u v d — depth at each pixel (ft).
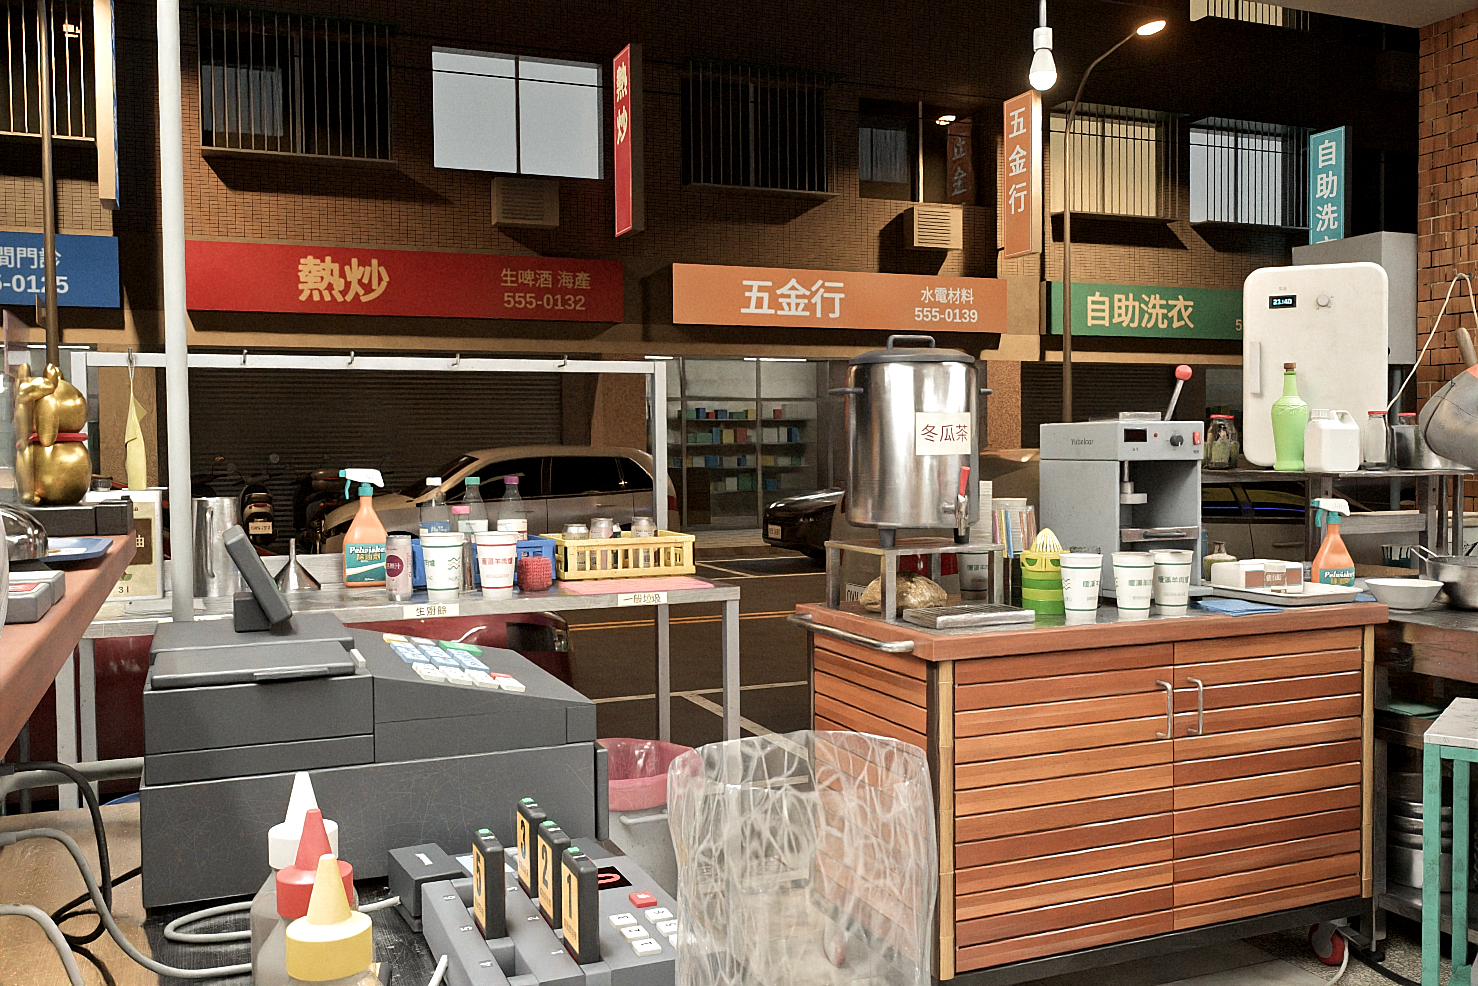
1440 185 14.025
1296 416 11.191
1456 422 8.106
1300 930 10.590
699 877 12.046
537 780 3.861
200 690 3.507
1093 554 9.011
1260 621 9.097
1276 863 9.308
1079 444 9.974
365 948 1.991
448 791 3.760
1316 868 9.456
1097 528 9.799
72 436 4.254
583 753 3.914
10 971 3.114
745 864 12.403
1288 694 9.305
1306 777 9.394
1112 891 8.748
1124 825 8.771
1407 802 9.904
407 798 3.715
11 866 3.904
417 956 3.180
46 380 4.131
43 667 1.922
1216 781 9.092
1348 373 11.360
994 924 8.387
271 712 3.579
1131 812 8.791
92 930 3.375
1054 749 8.532
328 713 3.637
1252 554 22.848
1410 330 14.323
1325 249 14.827
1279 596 9.456
